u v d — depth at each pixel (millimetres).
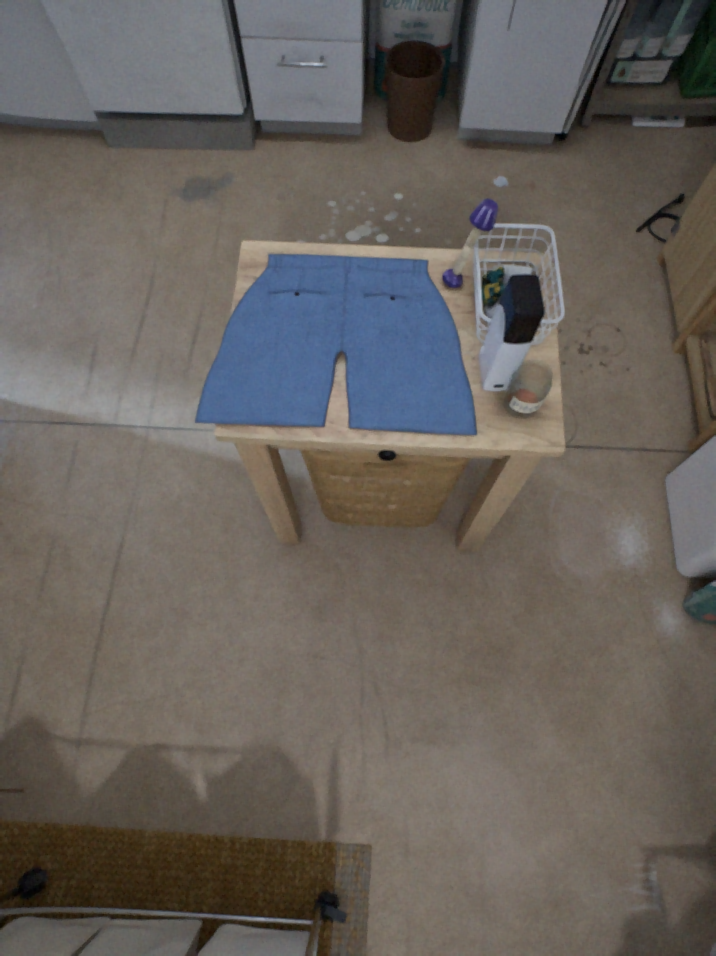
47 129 2344
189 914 1266
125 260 2116
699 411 1818
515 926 1428
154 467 1841
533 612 1692
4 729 1576
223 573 1726
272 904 1440
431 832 1500
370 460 1250
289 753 1562
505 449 1052
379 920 1432
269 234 2159
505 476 1211
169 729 1581
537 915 1436
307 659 1644
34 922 1303
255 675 1629
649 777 1545
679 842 1492
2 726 1579
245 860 1472
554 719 1594
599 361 1981
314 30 1911
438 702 1607
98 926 1298
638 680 1630
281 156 2293
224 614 1686
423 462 1248
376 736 1578
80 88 2131
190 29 1875
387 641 1662
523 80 2026
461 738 1577
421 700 1609
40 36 2004
